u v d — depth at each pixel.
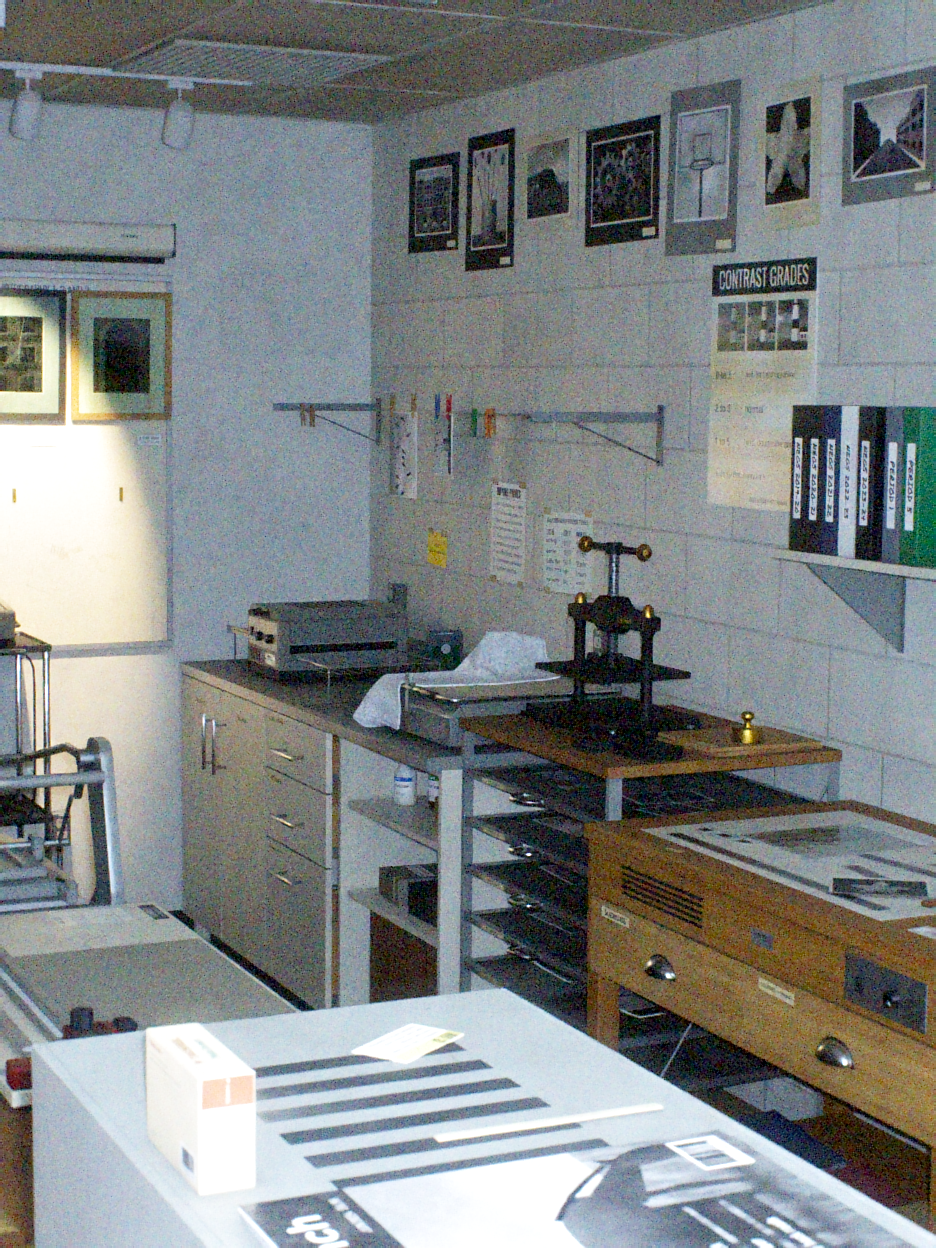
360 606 6.376
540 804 4.670
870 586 4.373
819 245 4.634
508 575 6.064
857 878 3.829
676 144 5.146
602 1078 1.280
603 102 5.469
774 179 4.776
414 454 6.209
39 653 6.547
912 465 3.943
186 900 6.779
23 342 6.393
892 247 4.399
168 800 6.777
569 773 5.001
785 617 4.809
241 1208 1.041
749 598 4.941
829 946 3.562
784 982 3.686
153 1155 1.141
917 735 4.388
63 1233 1.277
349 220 6.830
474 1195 1.062
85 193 6.455
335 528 6.923
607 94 5.448
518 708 5.182
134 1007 2.900
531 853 4.679
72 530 6.536
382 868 5.634
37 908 3.596
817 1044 3.600
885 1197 4.046
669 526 5.254
